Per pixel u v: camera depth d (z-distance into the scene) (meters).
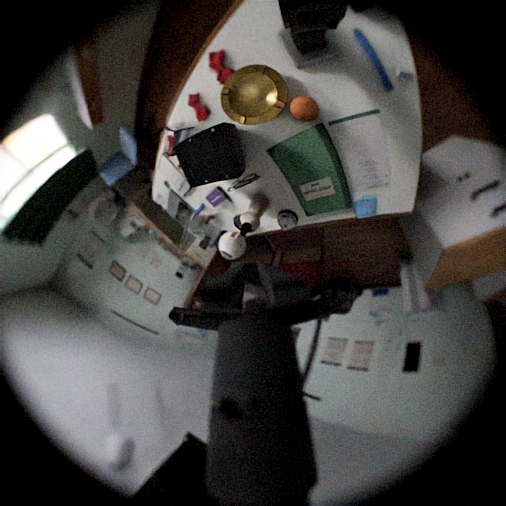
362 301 1.503
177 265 2.095
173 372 0.971
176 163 0.356
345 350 1.133
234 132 0.168
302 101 0.079
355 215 0.276
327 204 0.294
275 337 0.051
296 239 0.880
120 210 1.149
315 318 0.079
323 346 1.483
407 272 0.508
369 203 0.208
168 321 1.732
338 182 0.220
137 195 1.123
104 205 0.791
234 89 0.089
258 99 0.113
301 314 0.084
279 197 0.372
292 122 0.151
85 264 0.567
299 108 0.095
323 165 0.206
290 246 0.984
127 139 0.359
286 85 0.063
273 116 0.140
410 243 0.358
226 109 0.140
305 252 1.746
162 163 0.355
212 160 0.208
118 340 0.681
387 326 0.803
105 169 0.397
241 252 0.478
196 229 0.837
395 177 0.101
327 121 0.112
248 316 0.063
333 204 0.282
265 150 0.246
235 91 0.095
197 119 0.180
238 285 0.110
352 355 0.968
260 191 0.381
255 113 0.145
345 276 1.773
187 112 0.152
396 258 0.798
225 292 0.085
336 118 0.094
